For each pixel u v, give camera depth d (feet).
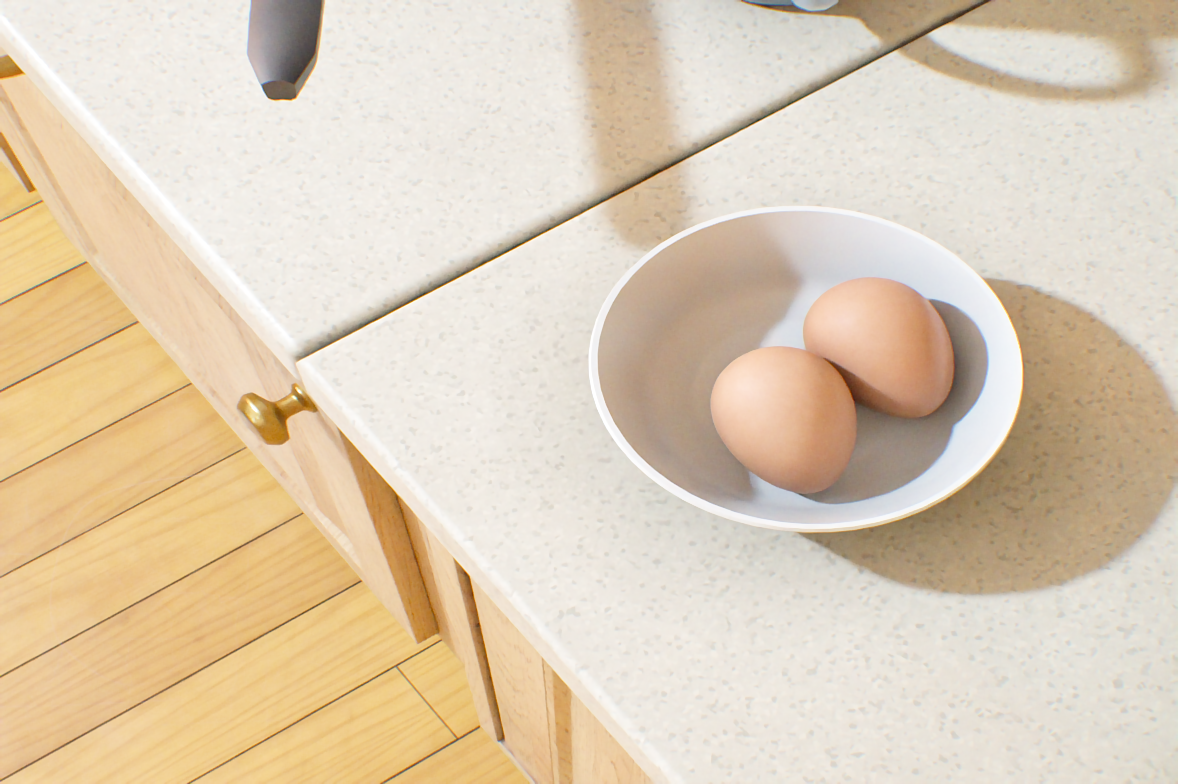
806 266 2.164
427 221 2.260
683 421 2.119
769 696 2.012
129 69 2.353
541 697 3.354
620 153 2.301
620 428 2.006
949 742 1.991
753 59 2.360
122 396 5.405
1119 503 2.106
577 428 2.145
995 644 2.037
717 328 2.169
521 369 2.176
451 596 3.327
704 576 2.069
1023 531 2.092
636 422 2.058
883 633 2.042
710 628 2.044
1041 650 2.034
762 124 2.320
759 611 2.052
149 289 4.237
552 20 2.385
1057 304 2.213
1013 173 2.289
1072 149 2.304
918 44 2.369
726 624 2.046
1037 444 2.137
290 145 2.305
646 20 2.385
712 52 2.364
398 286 2.223
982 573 2.071
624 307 2.081
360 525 3.862
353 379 2.171
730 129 2.325
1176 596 2.060
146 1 2.397
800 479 2.013
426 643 5.093
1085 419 2.150
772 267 2.164
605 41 2.371
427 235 2.252
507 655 3.351
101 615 5.126
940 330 2.045
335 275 2.229
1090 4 2.396
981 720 2.001
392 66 2.355
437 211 2.266
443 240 2.249
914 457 2.090
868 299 2.028
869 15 2.388
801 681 2.019
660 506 2.104
